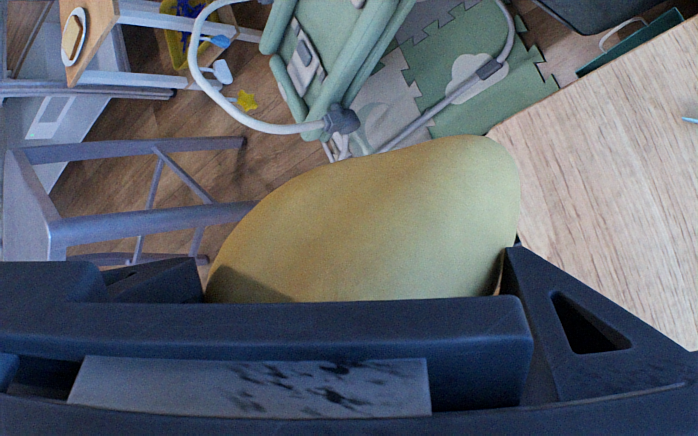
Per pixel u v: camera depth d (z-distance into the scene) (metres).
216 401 0.056
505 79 1.154
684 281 0.330
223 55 1.746
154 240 2.098
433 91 1.270
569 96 0.373
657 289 0.344
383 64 1.354
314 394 0.056
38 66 1.957
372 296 0.099
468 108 1.219
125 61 1.799
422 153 0.124
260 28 1.628
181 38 1.654
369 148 1.401
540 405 0.059
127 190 2.208
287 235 0.116
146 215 1.116
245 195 1.728
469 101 1.215
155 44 2.007
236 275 0.115
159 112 2.009
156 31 2.000
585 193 0.373
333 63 1.142
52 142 2.197
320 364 0.060
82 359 0.062
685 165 0.323
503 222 0.117
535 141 0.394
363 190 0.118
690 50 0.308
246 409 0.055
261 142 1.662
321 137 1.286
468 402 0.064
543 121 0.388
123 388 0.057
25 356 0.067
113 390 0.057
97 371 0.059
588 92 0.363
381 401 0.055
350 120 1.158
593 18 0.783
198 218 1.212
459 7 1.202
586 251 0.376
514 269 0.109
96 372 0.059
